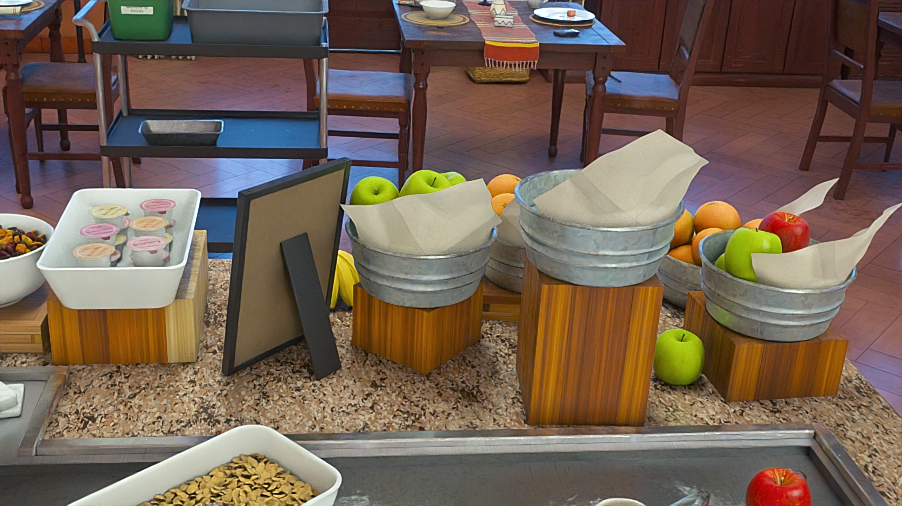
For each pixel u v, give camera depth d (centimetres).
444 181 152.7
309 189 147.5
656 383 155.2
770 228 149.7
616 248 131.7
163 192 168.3
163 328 151.3
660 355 153.7
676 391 153.4
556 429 140.3
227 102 601.9
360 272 153.1
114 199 167.3
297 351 158.4
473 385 152.1
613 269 133.1
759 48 684.7
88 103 448.1
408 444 136.6
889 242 459.7
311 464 123.5
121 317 149.8
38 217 437.2
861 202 504.1
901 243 459.4
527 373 145.6
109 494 116.1
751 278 145.5
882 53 696.3
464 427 142.1
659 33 673.0
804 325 147.2
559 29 462.5
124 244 164.2
